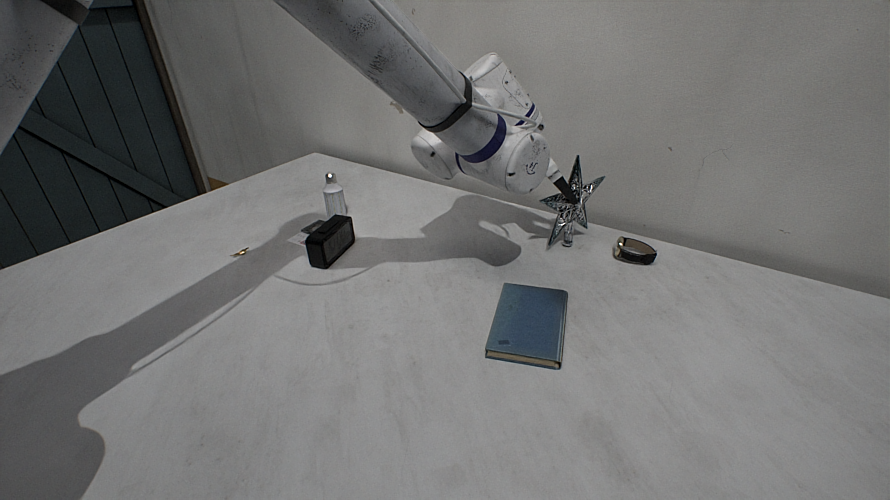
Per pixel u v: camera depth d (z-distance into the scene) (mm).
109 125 1950
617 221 1151
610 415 662
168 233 1184
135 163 2069
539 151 732
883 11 737
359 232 1151
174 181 2226
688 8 879
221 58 1804
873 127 803
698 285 915
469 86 635
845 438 618
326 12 481
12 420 695
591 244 1061
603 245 1056
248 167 2043
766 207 950
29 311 924
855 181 850
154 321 882
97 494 590
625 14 944
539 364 746
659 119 993
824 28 784
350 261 1038
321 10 479
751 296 880
